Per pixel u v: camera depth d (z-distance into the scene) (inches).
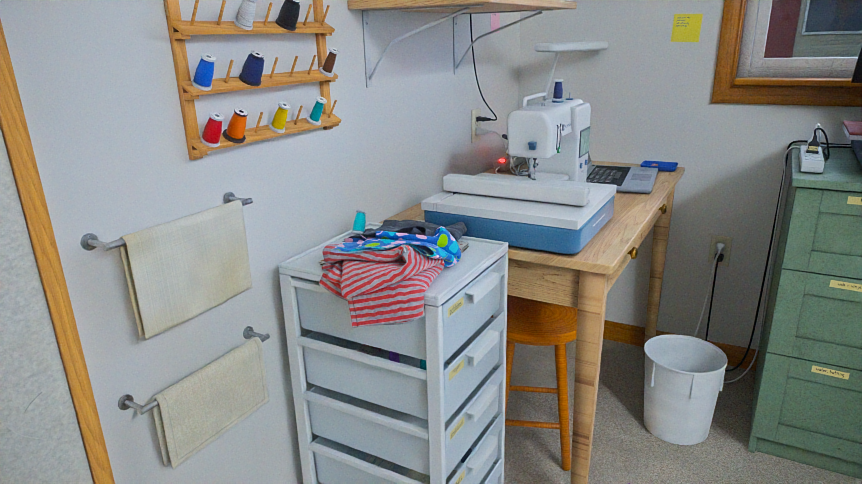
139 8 37.62
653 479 68.34
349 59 56.49
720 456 71.75
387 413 57.61
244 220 47.81
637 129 87.47
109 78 36.57
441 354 44.17
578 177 67.46
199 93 40.64
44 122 33.69
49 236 33.57
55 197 34.78
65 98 34.49
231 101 44.97
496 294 52.84
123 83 37.39
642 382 87.11
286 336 54.26
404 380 47.41
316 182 54.84
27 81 32.64
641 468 70.09
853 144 70.46
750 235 84.48
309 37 51.34
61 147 34.68
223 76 44.00
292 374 52.59
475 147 83.53
